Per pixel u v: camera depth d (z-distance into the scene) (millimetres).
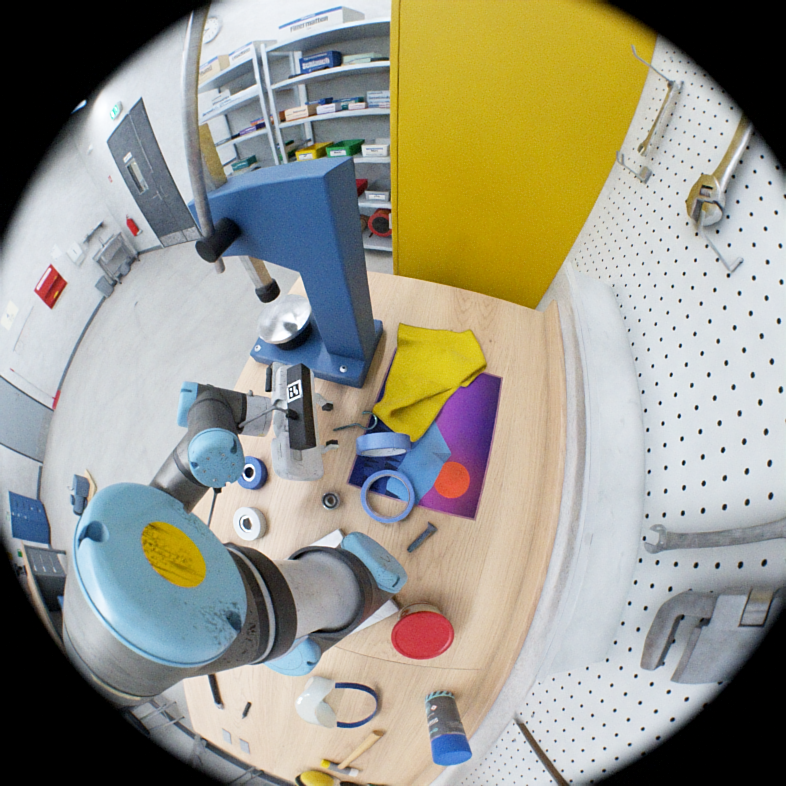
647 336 219
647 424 202
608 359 244
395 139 366
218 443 183
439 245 629
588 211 383
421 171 434
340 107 877
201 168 114
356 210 248
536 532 385
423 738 159
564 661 107
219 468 188
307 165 178
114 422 1266
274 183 169
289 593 96
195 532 67
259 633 62
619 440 202
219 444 184
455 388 513
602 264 331
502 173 388
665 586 91
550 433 459
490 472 447
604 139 210
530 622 272
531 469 448
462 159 384
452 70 189
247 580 80
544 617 256
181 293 1908
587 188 334
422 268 723
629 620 105
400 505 420
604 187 307
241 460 205
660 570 108
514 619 306
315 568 153
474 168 397
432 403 490
